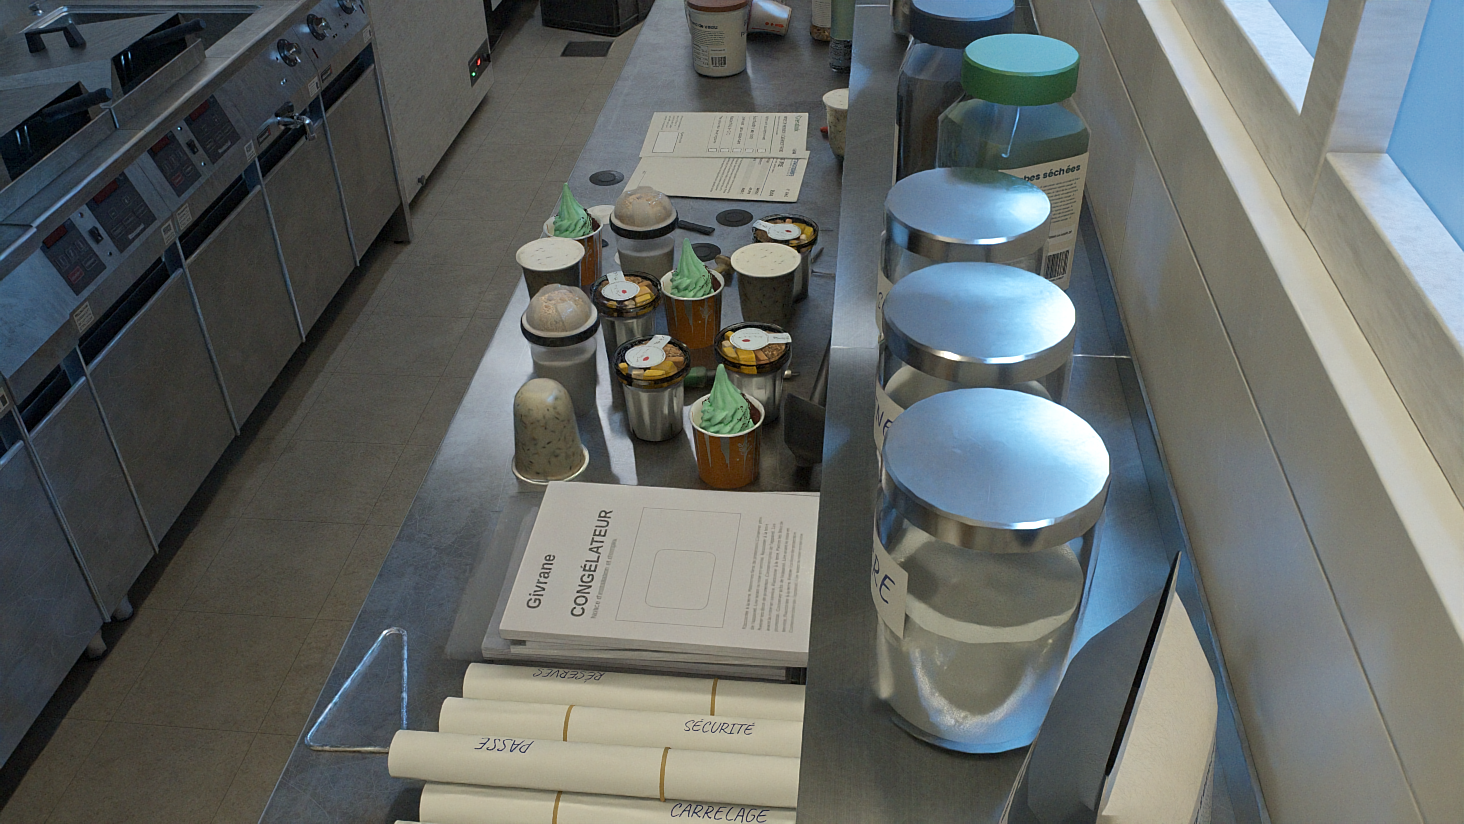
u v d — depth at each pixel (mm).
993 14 868
